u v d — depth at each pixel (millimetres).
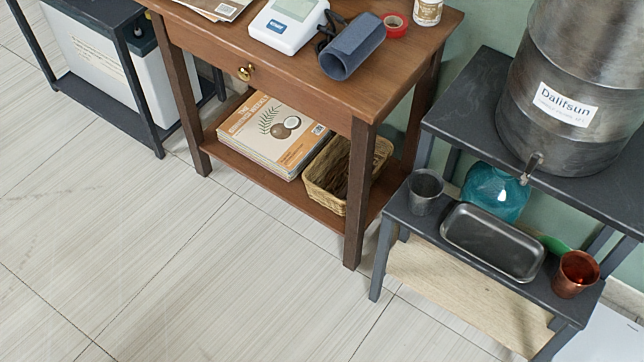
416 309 1637
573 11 834
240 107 1783
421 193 1277
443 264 1531
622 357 1532
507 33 1244
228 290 1669
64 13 1773
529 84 986
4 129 2012
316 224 1795
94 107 2003
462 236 1227
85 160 1935
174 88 1568
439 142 1631
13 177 1895
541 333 1423
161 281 1684
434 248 1558
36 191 1863
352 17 1257
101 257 1729
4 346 1571
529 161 1000
